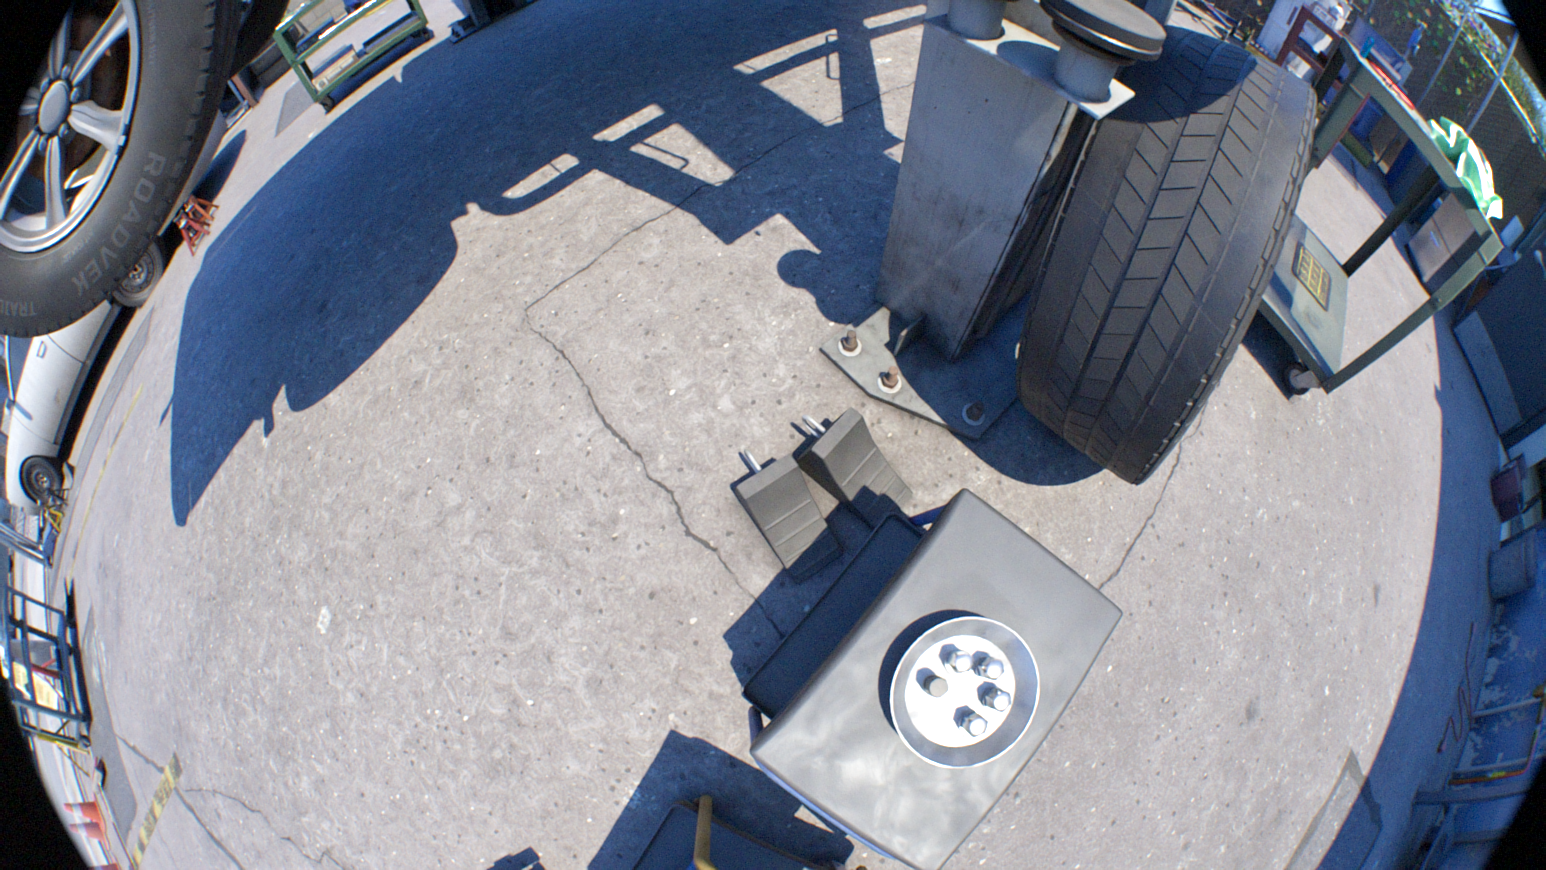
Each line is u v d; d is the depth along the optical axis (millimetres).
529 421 994
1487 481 741
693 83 1470
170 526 874
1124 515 881
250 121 2347
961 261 774
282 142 1844
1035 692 415
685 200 1226
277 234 1395
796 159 1279
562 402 1008
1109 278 470
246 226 1491
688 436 972
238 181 1776
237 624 776
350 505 922
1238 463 908
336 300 1181
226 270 1369
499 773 713
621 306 1098
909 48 1562
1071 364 567
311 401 1040
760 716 637
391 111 1668
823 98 1405
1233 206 346
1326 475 876
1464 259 821
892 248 896
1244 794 600
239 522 895
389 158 1476
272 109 2276
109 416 1112
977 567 497
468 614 836
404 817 646
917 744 408
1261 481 887
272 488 938
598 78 1534
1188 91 360
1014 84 474
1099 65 309
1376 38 928
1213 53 355
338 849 572
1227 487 888
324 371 1077
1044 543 870
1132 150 411
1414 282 1223
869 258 1132
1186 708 712
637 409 997
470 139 1444
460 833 649
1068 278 512
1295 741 621
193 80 215
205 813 469
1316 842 462
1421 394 957
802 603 847
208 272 1402
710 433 974
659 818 695
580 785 714
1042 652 457
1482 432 847
